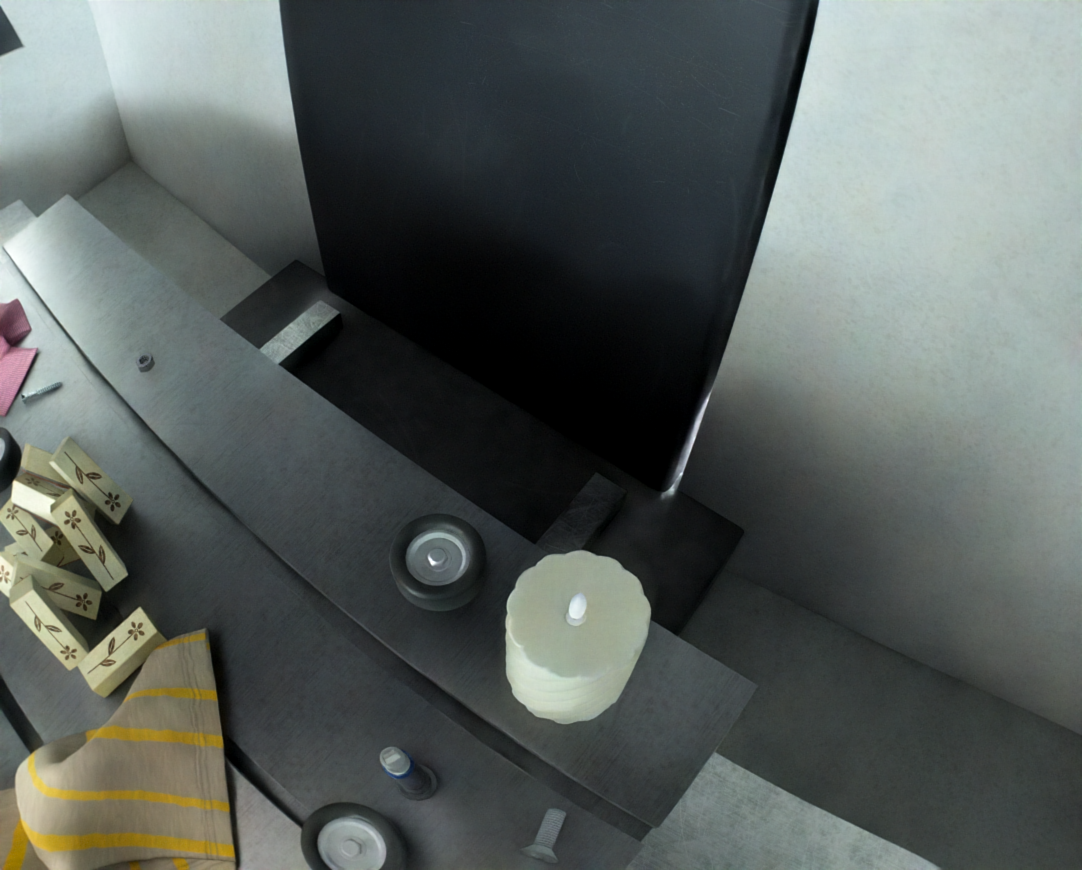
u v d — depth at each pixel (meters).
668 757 0.415
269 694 0.425
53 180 1.175
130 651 0.407
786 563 0.868
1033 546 0.583
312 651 0.447
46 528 0.502
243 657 0.439
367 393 0.977
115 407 0.583
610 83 0.543
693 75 0.493
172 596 0.459
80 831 0.317
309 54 0.730
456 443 0.935
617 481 0.911
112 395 0.591
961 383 0.542
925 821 0.664
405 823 0.381
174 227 1.265
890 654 0.838
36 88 1.022
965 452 0.582
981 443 0.563
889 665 0.827
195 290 1.200
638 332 0.727
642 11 0.477
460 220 0.778
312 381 0.986
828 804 0.713
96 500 0.463
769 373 0.684
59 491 0.455
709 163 0.541
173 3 0.851
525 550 0.500
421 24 0.609
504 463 0.921
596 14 0.501
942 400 0.567
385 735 0.416
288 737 0.408
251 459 0.533
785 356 0.657
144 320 0.617
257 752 0.399
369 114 0.745
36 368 0.577
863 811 0.696
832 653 0.855
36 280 0.654
